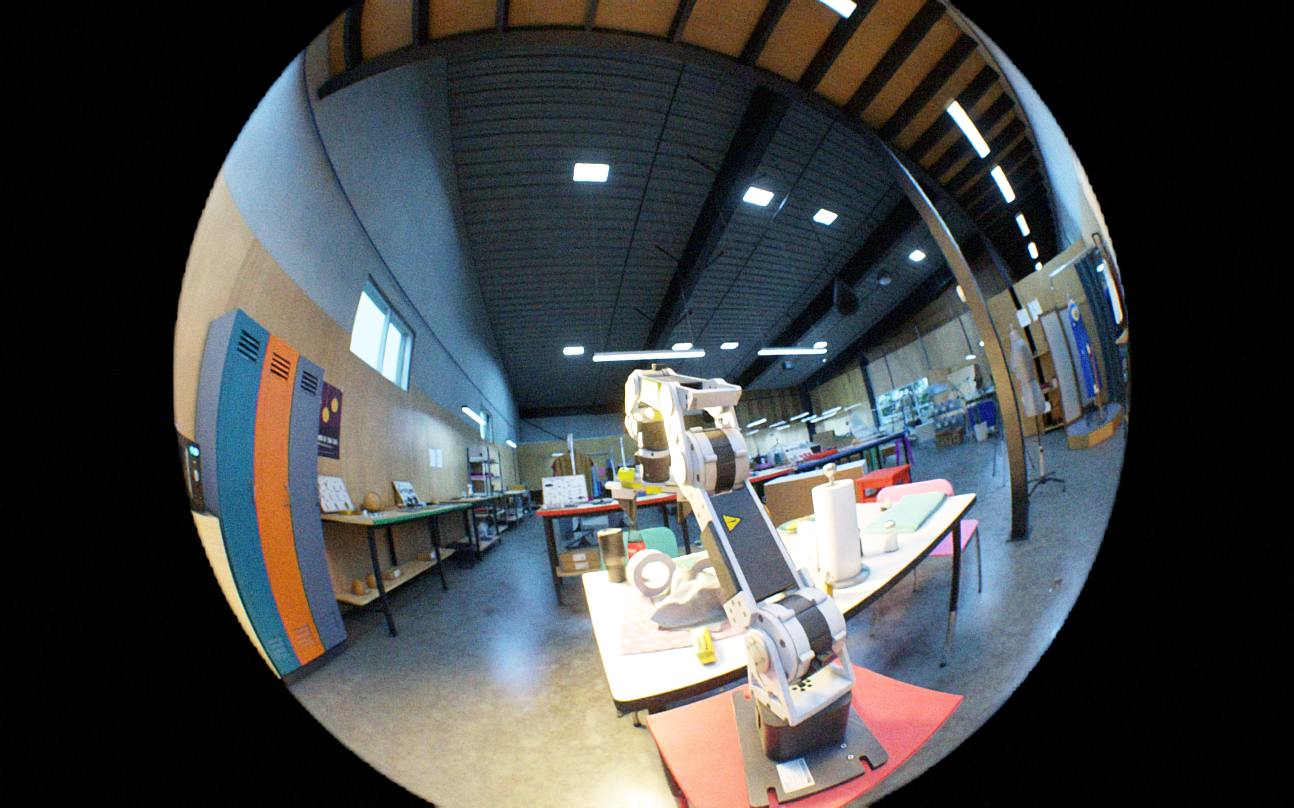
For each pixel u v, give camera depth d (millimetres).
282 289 1043
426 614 1611
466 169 4485
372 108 1432
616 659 415
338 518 1267
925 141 1946
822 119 4474
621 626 556
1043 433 2063
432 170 3405
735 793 89
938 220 1455
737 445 355
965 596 782
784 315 11793
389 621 1174
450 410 5052
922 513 691
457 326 5665
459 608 1865
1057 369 1616
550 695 919
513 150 4469
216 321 394
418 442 3507
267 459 676
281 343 850
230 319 455
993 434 4014
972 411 4542
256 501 523
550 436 15322
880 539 691
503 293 7979
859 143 4906
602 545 901
